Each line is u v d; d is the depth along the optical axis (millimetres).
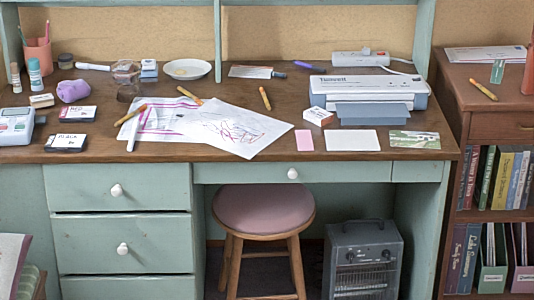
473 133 2320
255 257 2948
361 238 2488
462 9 2564
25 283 2110
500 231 2675
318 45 2618
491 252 2615
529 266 2609
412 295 2571
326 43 2615
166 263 2281
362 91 2261
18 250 2087
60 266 2280
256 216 2340
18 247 2096
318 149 2113
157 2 2496
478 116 2292
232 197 2422
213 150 2108
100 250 2254
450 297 2645
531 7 2565
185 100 2339
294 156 2098
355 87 2277
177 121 2239
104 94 2390
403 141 2148
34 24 2566
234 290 2462
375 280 2529
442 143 2140
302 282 2474
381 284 2647
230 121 2243
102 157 2090
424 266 2397
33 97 2309
